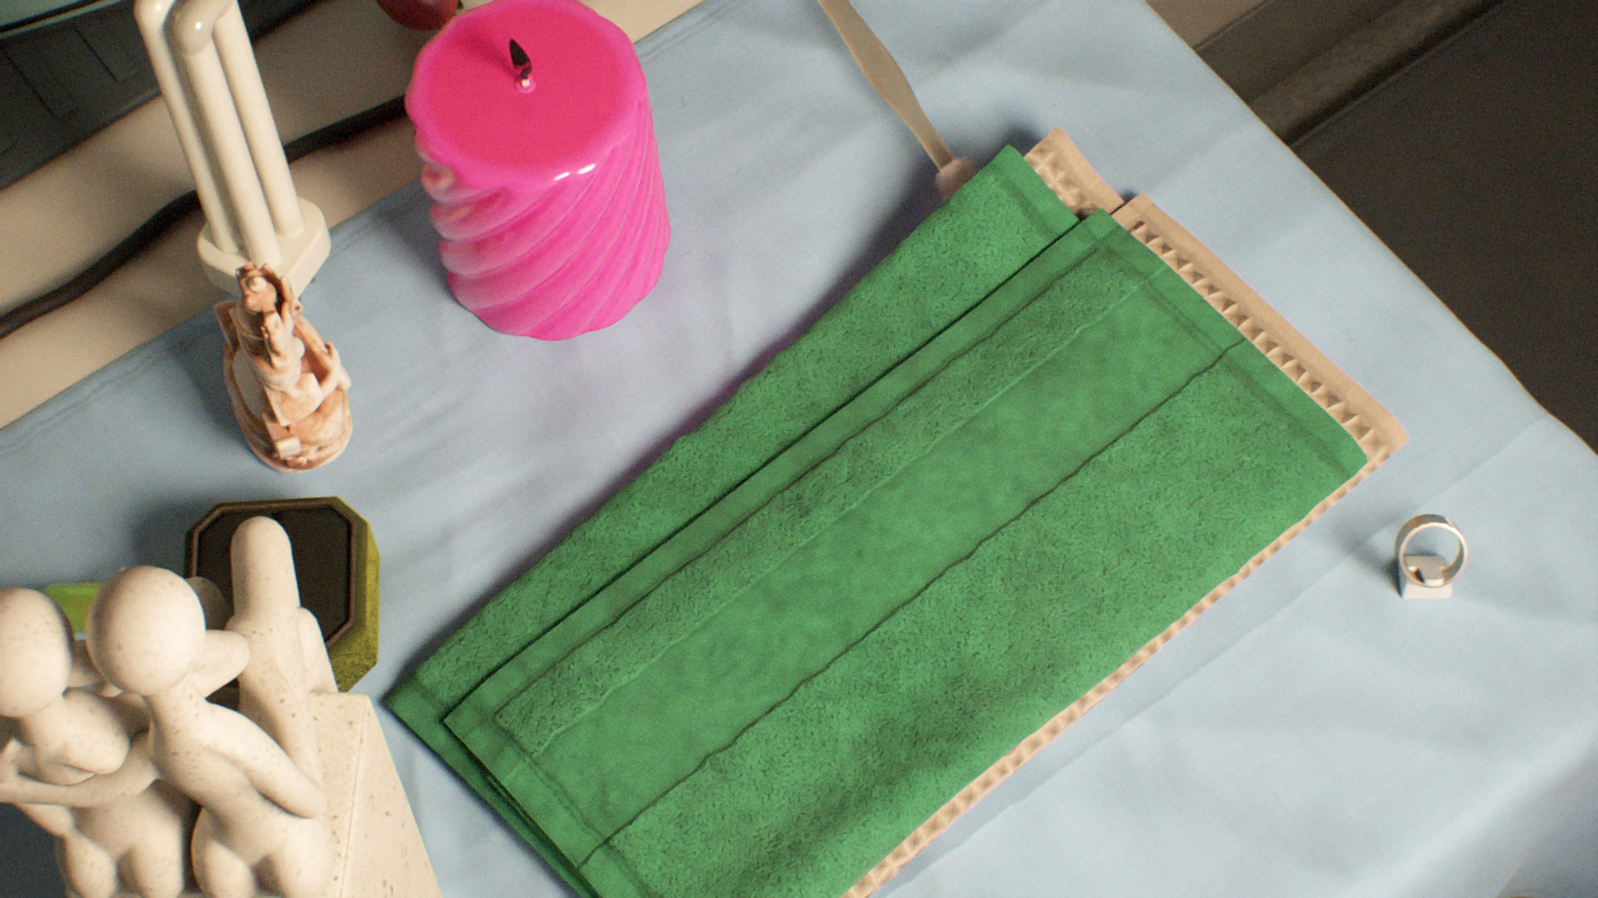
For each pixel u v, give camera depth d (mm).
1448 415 1109
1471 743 1055
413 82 1077
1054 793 1055
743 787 1039
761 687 1054
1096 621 1059
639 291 1137
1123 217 1140
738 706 1051
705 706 1052
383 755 933
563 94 1071
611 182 1073
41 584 1102
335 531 1074
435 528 1105
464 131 1067
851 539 1076
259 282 1044
